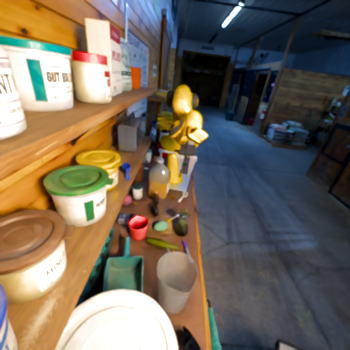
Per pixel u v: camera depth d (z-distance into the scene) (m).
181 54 11.486
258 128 7.230
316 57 9.579
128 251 0.851
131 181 0.857
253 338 1.433
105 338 0.415
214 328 0.736
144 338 0.422
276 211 2.951
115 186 0.786
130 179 0.866
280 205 3.116
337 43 7.886
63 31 0.623
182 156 0.805
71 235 0.398
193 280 0.839
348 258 2.259
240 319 1.539
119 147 1.105
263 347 1.391
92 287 0.743
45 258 0.360
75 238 0.541
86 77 0.481
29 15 0.483
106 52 0.626
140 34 1.666
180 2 5.686
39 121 0.320
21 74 0.338
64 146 0.701
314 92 6.281
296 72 6.015
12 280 0.338
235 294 1.716
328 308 1.701
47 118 0.341
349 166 3.260
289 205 3.148
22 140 0.240
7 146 0.219
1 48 0.213
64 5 0.613
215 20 6.914
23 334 0.341
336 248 2.384
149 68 2.310
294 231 2.580
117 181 0.796
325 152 3.891
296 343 1.437
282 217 2.830
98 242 0.538
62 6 0.604
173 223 1.147
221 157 4.771
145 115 2.038
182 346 0.580
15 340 0.311
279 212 2.936
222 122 8.878
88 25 0.589
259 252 2.183
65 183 0.536
